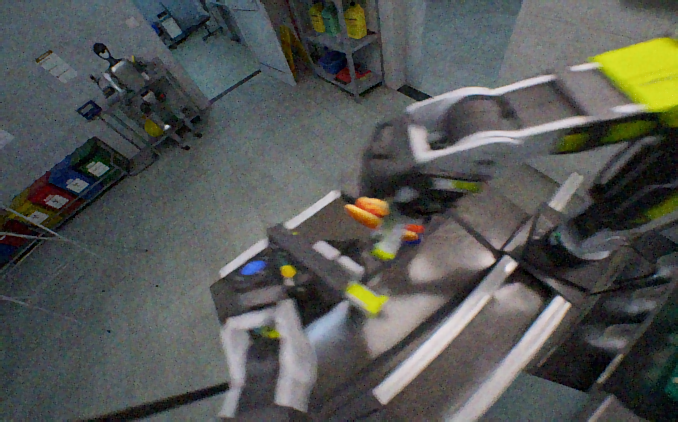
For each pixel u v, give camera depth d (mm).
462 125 172
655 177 208
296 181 1975
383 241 307
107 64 2224
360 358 479
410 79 2225
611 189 267
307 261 245
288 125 2415
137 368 1461
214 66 4059
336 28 2018
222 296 636
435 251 557
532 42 1044
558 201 509
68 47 1948
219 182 2236
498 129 155
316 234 665
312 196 1852
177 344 1487
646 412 501
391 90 2305
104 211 2584
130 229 2259
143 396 1348
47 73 1968
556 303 408
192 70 4322
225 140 2592
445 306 489
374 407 398
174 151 2805
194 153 2639
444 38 2625
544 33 976
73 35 1917
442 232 576
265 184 2052
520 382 594
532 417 448
